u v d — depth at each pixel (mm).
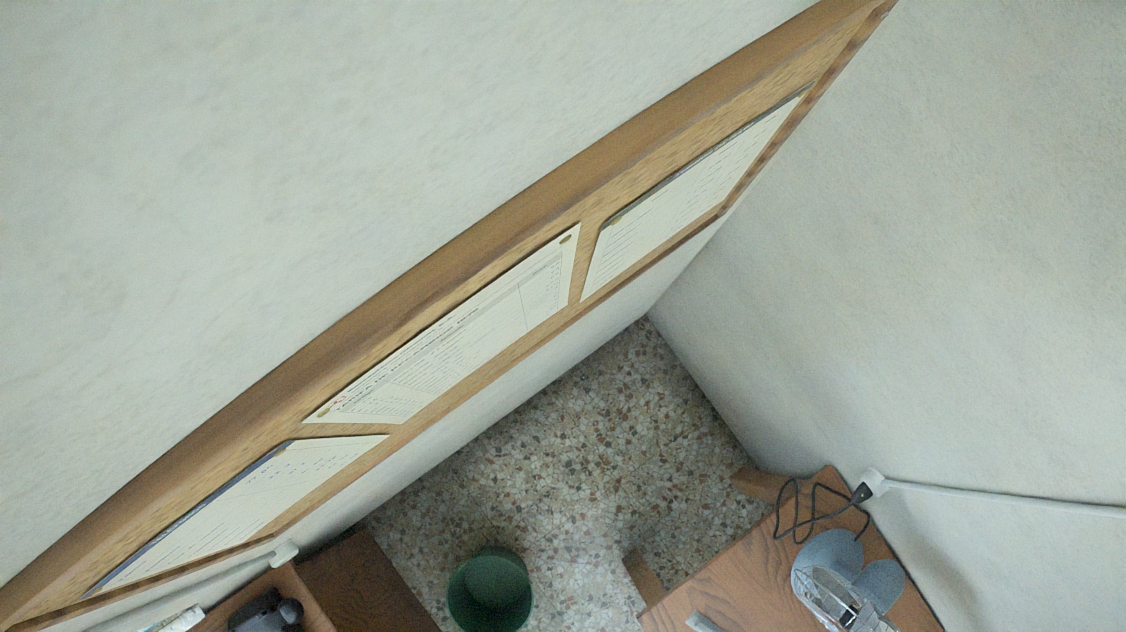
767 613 1421
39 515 268
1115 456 609
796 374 1371
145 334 210
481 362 685
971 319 736
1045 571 872
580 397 2199
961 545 1107
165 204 162
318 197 217
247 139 164
